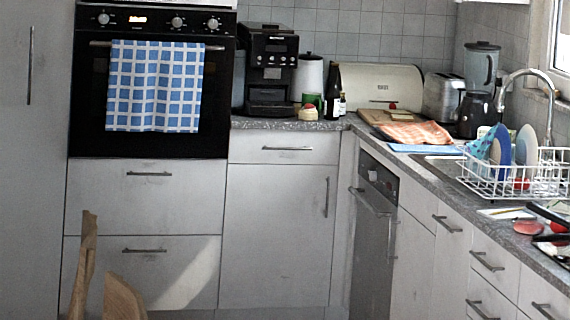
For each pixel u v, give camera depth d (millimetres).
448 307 4312
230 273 5419
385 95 5797
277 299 5490
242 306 5450
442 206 4412
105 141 5188
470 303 3993
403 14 6113
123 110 5121
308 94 5511
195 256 5368
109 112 5107
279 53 5426
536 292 3630
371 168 5270
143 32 5224
